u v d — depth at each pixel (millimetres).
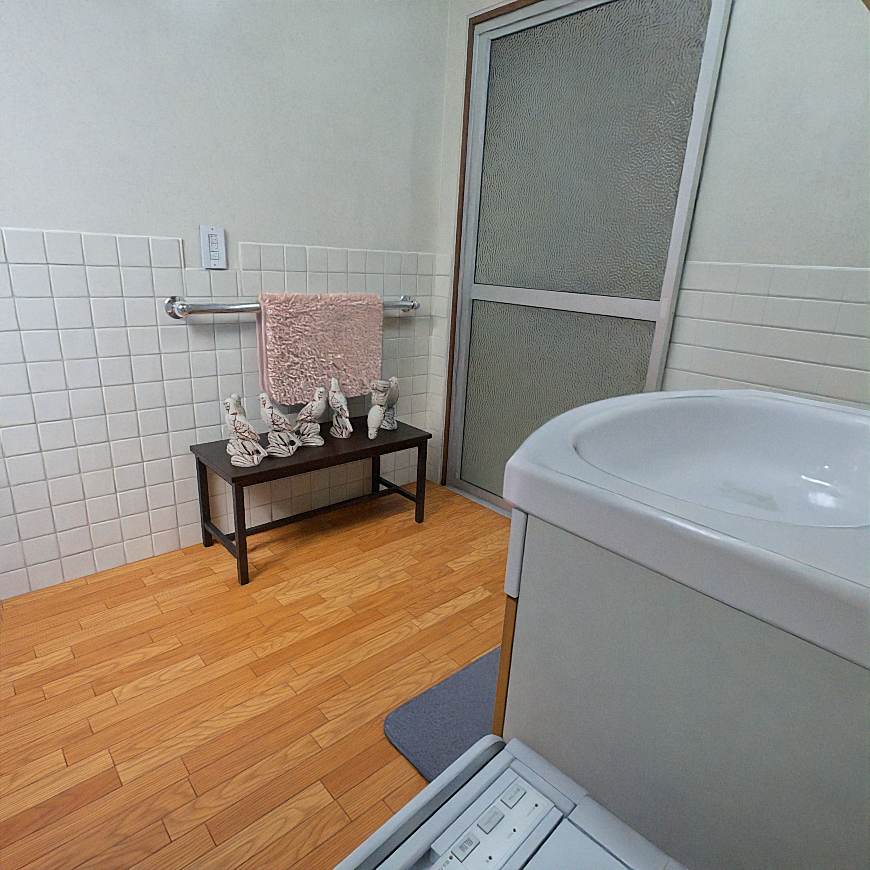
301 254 1868
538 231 1922
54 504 1576
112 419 1617
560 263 1878
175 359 1689
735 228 1502
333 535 2004
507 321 2092
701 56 1457
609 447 897
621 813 608
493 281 2110
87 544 1662
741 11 1410
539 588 641
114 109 1436
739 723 491
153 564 1764
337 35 1764
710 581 485
